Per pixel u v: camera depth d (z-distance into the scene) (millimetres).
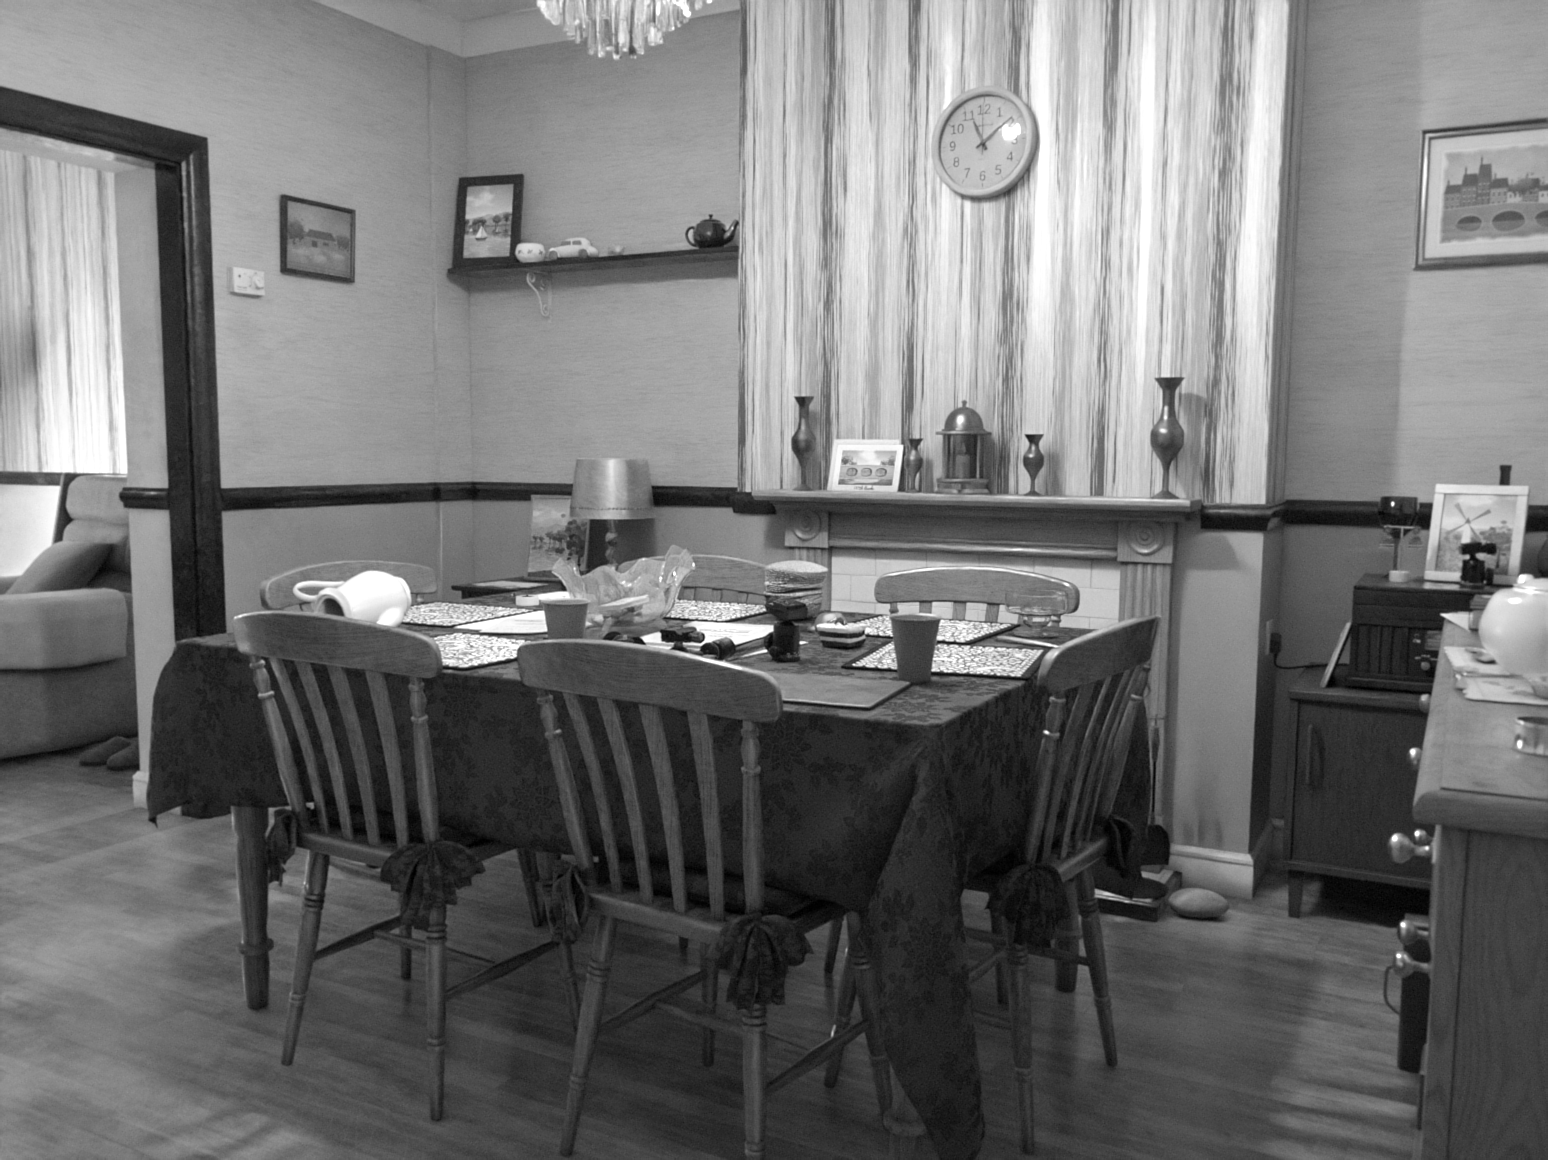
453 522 4775
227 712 2432
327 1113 2192
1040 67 3348
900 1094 1915
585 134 4477
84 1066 2353
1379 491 3402
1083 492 3393
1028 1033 2084
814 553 3736
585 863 2012
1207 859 3313
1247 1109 2225
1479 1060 1048
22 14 3301
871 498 3516
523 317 4674
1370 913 3176
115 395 5785
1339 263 3398
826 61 3627
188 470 3798
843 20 3592
